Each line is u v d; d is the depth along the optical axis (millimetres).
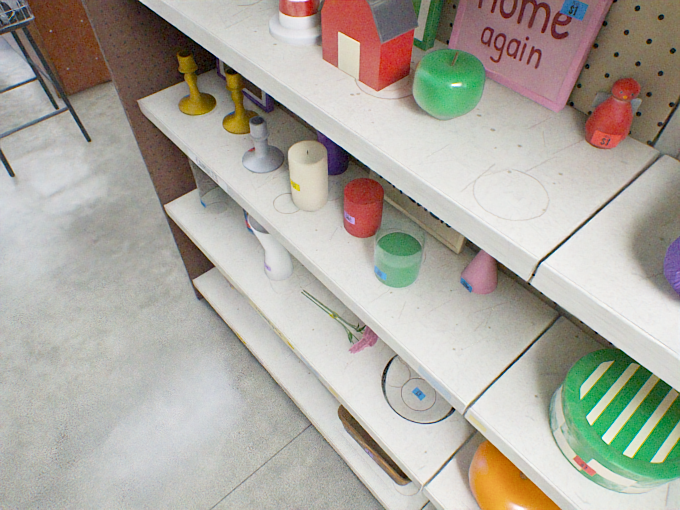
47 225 2093
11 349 1725
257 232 1140
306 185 927
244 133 1134
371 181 908
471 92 555
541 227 496
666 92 538
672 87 531
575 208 513
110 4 1056
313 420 1437
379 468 1355
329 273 885
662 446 619
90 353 1716
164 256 1989
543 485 679
